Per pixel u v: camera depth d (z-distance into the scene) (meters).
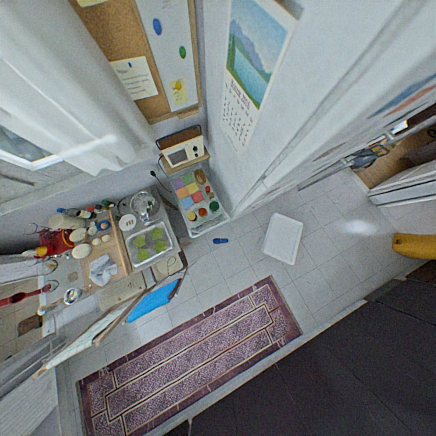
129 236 0.868
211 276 1.490
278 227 1.560
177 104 0.543
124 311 0.825
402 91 0.157
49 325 1.356
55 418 1.107
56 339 1.307
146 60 0.388
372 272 1.497
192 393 1.212
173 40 0.376
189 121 0.651
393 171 1.861
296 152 0.261
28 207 0.687
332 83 0.168
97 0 0.270
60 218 0.771
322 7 0.148
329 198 1.750
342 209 1.707
